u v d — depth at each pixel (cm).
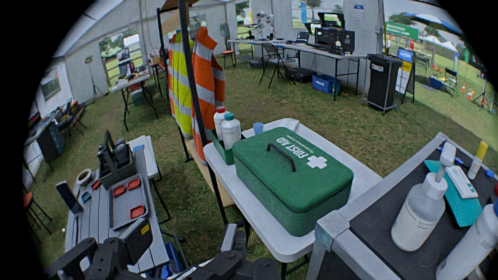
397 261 24.8
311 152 63.8
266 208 63.7
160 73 622.6
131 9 441.3
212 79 92.1
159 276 61.3
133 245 12.6
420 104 320.7
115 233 60.4
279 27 445.1
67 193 60.0
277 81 398.6
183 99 124.6
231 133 76.1
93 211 68.0
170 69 143.9
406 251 25.7
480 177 35.0
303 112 282.1
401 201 33.1
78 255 8.7
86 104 526.0
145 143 156.7
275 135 72.2
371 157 200.8
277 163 60.6
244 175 68.8
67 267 7.5
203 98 94.3
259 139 70.8
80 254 8.9
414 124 256.4
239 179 75.5
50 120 220.7
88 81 491.5
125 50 601.8
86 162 232.0
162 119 301.9
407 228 24.0
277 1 400.8
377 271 24.5
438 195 20.1
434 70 690.8
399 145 215.8
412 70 283.4
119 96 482.8
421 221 21.8
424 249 25.2
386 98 257.0
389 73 233.8
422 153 43.9
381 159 197.6
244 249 13.1
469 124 271.6
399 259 25.0
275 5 412.9
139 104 373.4
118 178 77.9
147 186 78.3
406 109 296.8
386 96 255.4
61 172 220.7
